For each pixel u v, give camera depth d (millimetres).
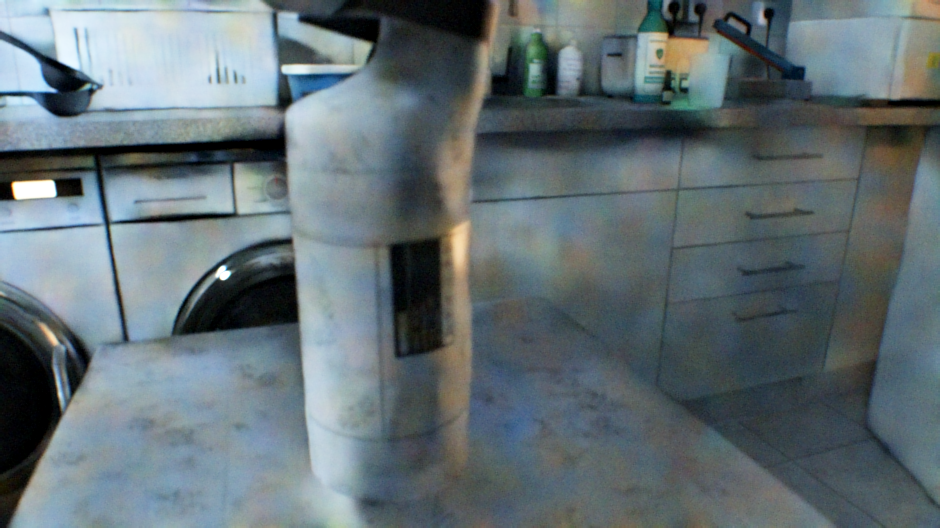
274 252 1174
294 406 417
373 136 271
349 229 284
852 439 1745
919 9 1655
